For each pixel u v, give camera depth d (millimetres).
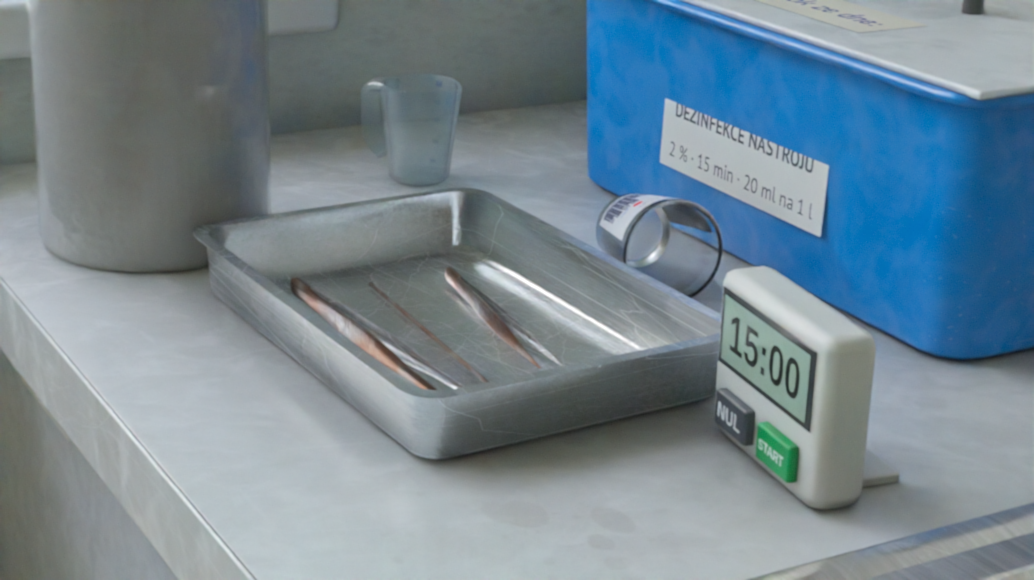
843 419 628
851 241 809
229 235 827
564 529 624
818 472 633
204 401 715
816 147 819
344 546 608
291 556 601
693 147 903
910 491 659
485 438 673
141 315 800
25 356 812
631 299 780
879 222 790
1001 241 756
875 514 642
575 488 654
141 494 681
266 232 836
